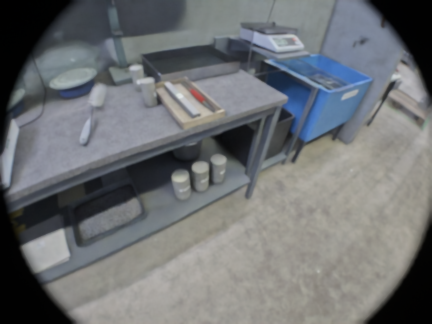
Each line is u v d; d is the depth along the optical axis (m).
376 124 2.435
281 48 0.986
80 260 0.897
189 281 1.074
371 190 1.624
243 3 1.153
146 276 1.072
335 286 1.075
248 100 0.814
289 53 1.034
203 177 1.140
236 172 1.386
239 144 1.501
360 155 1.951
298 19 1.474
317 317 0.956
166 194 1.221
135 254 1.155
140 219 1.083
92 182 1.242
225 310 0.979
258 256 1.199
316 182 1.656
